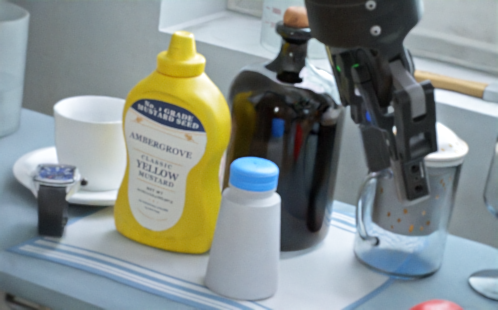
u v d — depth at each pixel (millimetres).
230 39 1685
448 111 1534
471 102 1546
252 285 1177
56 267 1206
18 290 1197
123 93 1736
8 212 1307
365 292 1225
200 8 1761
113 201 1315
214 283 1186
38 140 1499
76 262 1218
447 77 1582
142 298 1168
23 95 1812
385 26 905
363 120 1005
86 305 1165
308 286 1224
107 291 1173
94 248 1251
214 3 1788
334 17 906
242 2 1811
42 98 1798
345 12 901
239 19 1781
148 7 1688
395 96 901
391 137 945
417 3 919
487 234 1546
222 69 1659
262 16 1796
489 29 1637
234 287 1177
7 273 1199
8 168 1412
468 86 1564
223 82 1663
